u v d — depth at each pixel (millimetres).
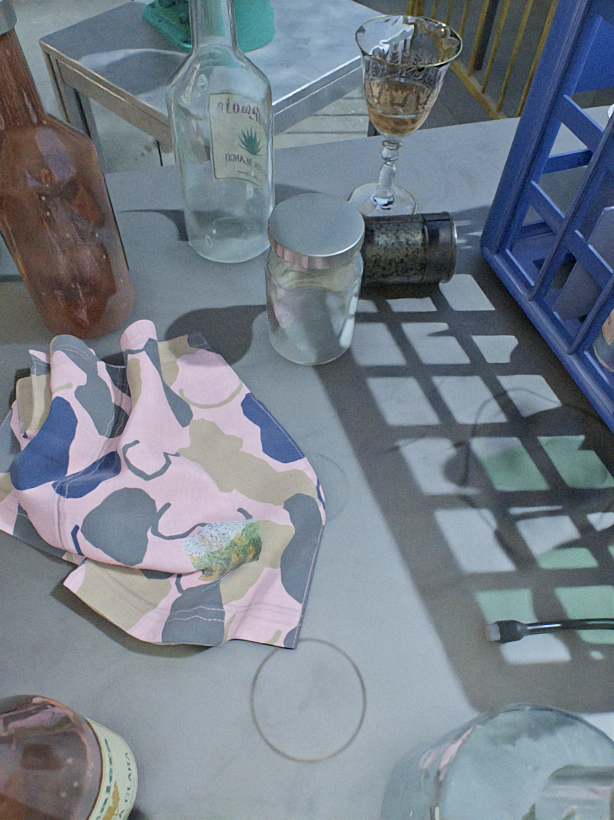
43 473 412
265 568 382
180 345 521
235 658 385
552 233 599
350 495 450
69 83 961
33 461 406
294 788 346
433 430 483
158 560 395
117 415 461
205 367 508
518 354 529
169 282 565
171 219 614
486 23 2281
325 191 645
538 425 488
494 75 2412
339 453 469
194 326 536
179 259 582
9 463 452
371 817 339
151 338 474
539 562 425
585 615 405
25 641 387
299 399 496
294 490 436
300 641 392
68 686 373
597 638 397
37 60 2389
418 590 412
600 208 555
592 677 383
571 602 410
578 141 711
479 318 551
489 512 445
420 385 507
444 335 538
